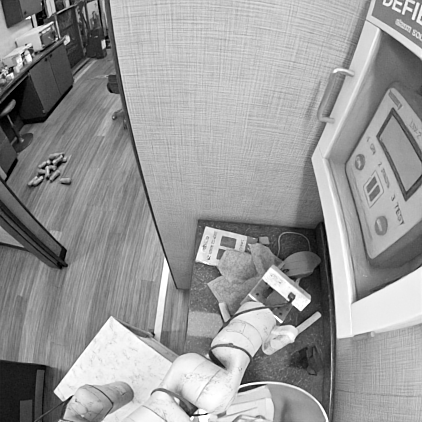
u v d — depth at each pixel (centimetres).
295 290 38.0
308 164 58.7
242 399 46.4
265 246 76.9
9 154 202.5
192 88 43.6
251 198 72.8
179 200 76.2
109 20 30.4
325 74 37.7
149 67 39.6
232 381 27.6
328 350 59.1
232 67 39.2
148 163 62.7
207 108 47.5
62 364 128.5
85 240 181.9
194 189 71.1
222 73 40.4
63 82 275.9
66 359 131.2
